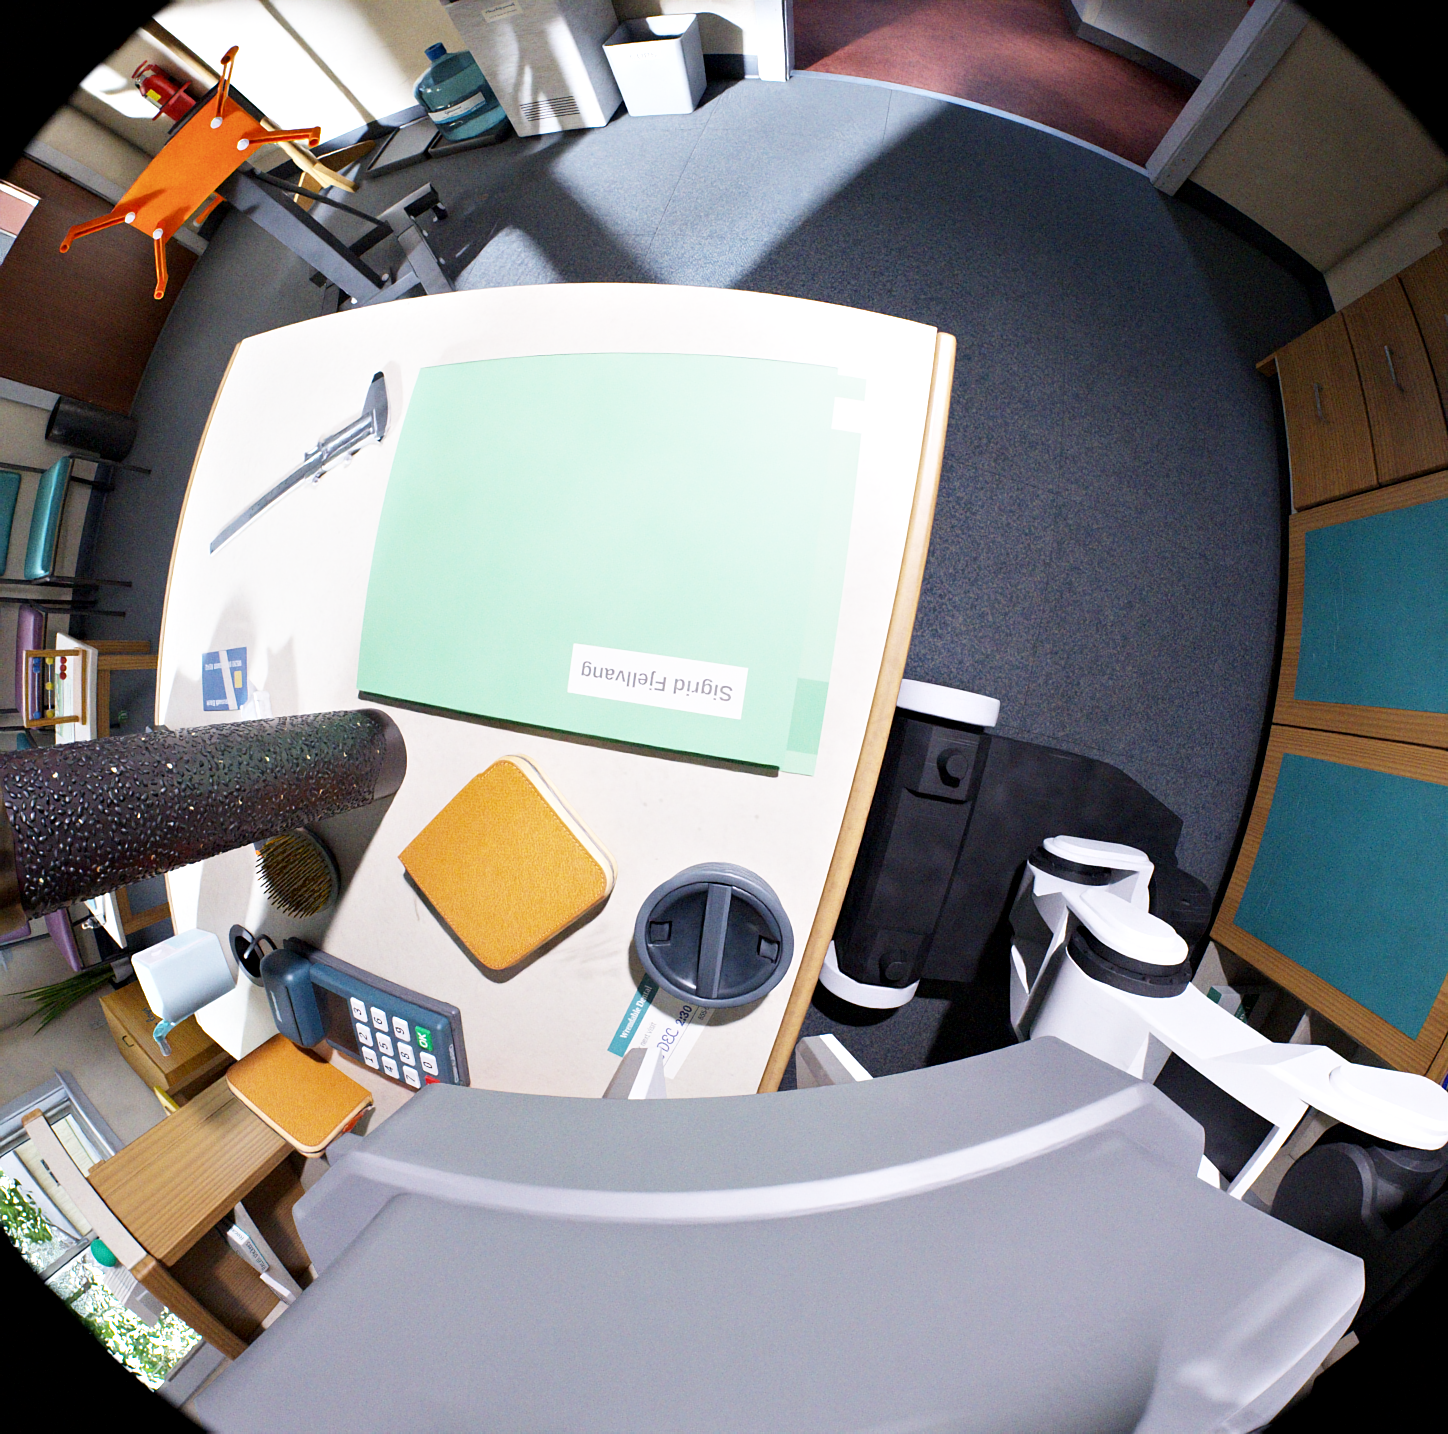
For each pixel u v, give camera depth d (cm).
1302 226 57.0
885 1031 106.7
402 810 33.3
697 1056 32.5
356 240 91.9
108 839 11.0
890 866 85.3
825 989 107.3
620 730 30.6
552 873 30.0
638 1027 32.6
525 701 31.0
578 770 31.9
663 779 31.4
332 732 26.6
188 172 26.4
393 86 78.7
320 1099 31.9
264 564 33.6
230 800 18.1
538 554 30.4
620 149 98.5
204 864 36.7
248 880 35.9
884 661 30.0
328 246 69.9
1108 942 40.0
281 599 33.5
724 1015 32.1
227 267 113.5
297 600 33.4
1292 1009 78.6
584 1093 33.6
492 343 30.8
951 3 78.7
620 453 29.6
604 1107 5.6
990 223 92.0
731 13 65.9
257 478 33.4
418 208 93.0
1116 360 92.1
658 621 30.0
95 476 115.6
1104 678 98.0
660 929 29.5
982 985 104.2
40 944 94.1
